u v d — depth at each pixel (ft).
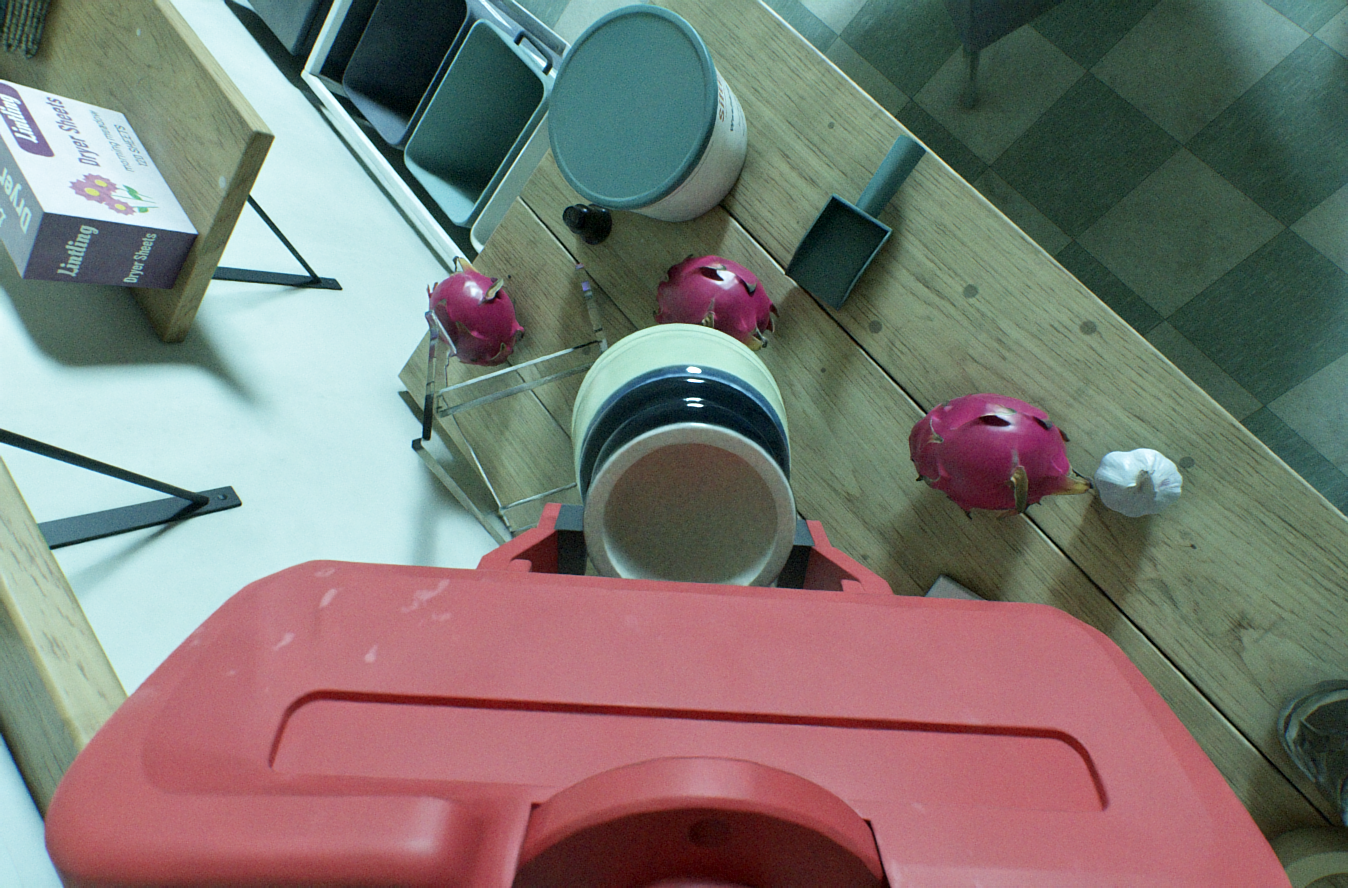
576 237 2.081
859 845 0.274
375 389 2.499
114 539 1.497
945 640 0.426
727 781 0.267
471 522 2.344
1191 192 3.612
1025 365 1.544
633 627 0.412
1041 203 3.943
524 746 0.332
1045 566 1.576
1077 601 1.553
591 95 1.593
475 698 0.350
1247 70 3.445
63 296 1.854
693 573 0.569
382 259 3.233
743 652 0.400
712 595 0.450
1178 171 3.627
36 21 2.044
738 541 0.565
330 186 3.398
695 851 0.270
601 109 1.585
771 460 0.517
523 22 4.918
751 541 0.559
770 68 1.735
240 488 1.809
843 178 1.683
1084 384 1.494
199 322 2.132
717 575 0.565
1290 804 1.412
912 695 0.378
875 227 1.654
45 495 1.464
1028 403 1.550
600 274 2.056
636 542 0.562
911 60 4.175
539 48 3.451
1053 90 3.847
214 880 0.234
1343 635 1.338
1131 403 1.457
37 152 1.603
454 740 0.332
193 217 1.818
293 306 2.514
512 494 2.339
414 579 0.439
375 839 0.242
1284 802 1.417
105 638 1.352
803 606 0.447
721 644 0.405
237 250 2.521
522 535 0.550
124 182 1.744
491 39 3.628
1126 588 1.504
